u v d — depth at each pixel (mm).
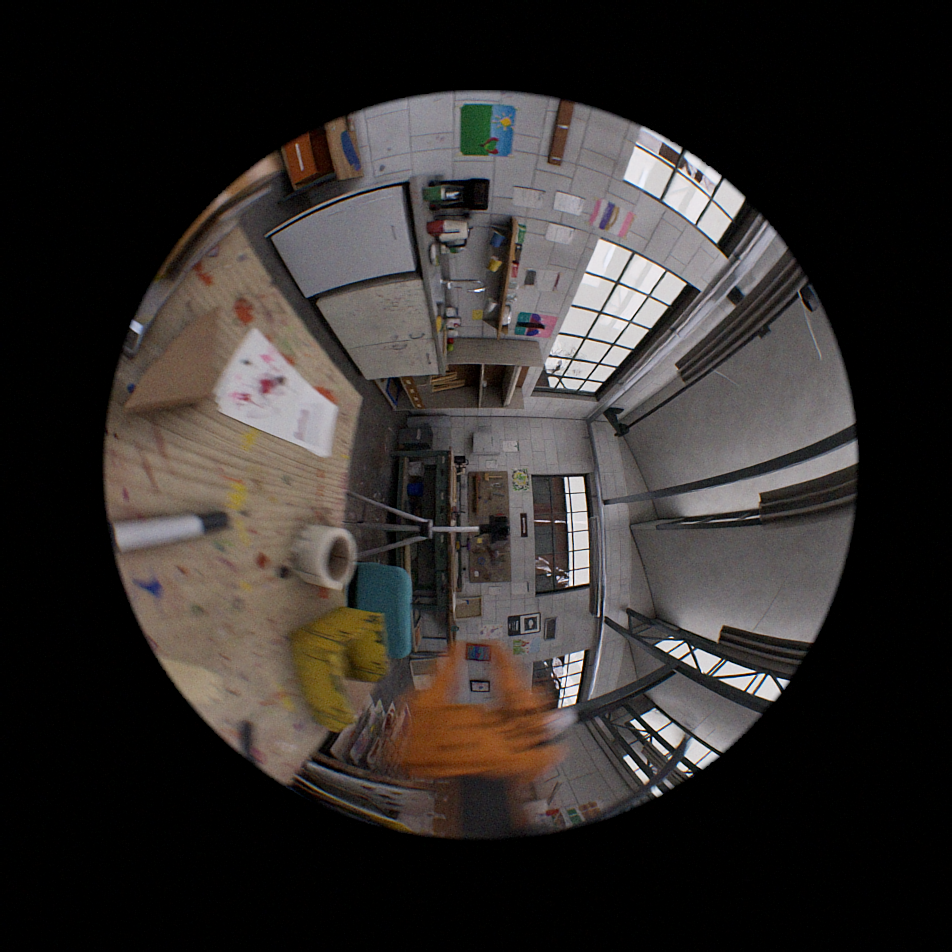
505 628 2790
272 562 163
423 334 1256
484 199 511
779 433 786
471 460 3187
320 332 1039
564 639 2731
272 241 318
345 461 364
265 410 164
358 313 992
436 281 1162
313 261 552
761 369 815
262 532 157
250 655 76
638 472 3601
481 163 357
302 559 204
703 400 1845
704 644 1058
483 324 1768
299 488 234
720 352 711
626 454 3690
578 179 378
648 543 2877
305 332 207
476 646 2650
